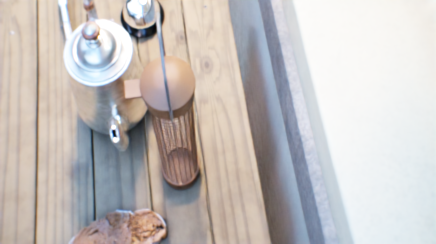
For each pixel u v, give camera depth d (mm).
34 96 867
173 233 771
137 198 794
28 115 853
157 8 912
